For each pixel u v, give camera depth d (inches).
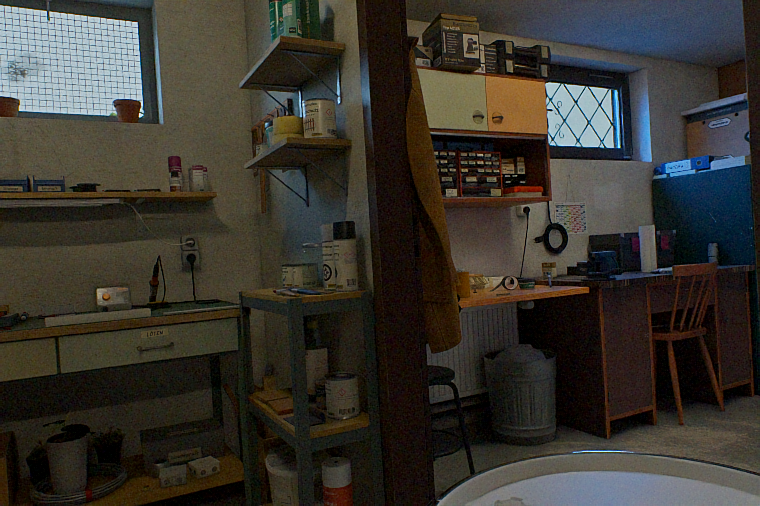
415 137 61.88
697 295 115.77
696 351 127.78
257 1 94.25
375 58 60.42
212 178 98.35
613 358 108.48
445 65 103.89
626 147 153.96
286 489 70.22
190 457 86.00
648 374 112.98
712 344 124.42
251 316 101.07
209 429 88.00
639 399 111.64
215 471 80.96
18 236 85.09
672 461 25.78
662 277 113.59
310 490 58.71
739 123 144.31
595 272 108.83
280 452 74.20
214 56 98.88
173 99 95.62
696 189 139.46
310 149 65.48
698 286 120.75
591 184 140.84
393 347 60.82
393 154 61.23
